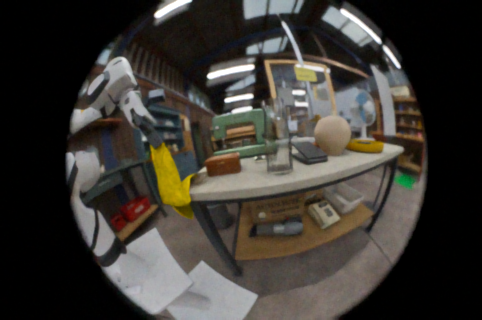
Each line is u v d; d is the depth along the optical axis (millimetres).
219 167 321
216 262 535
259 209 659
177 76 2209
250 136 1217
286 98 1091
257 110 509
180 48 1536
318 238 443
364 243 307
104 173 354
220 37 1837
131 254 96
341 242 443
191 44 1622
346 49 1613
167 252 190
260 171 308
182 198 206
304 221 614
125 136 924
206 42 1774
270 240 535
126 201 824
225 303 224
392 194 439
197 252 613
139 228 749
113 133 689
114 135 712
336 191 798
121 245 79
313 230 514
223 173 327
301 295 215
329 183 248
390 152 181
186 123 2623
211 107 5169
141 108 141
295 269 404
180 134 2289
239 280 395
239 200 268
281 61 906
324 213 575
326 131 305
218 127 525
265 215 673
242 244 536
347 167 203
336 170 206
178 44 1359
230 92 4924
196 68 2436
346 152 328
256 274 429
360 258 229
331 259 364
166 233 781
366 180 970
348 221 448
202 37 1483
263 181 237
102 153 513
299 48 3295
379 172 956
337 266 291
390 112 264
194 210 281
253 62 4027
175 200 200
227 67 3611
